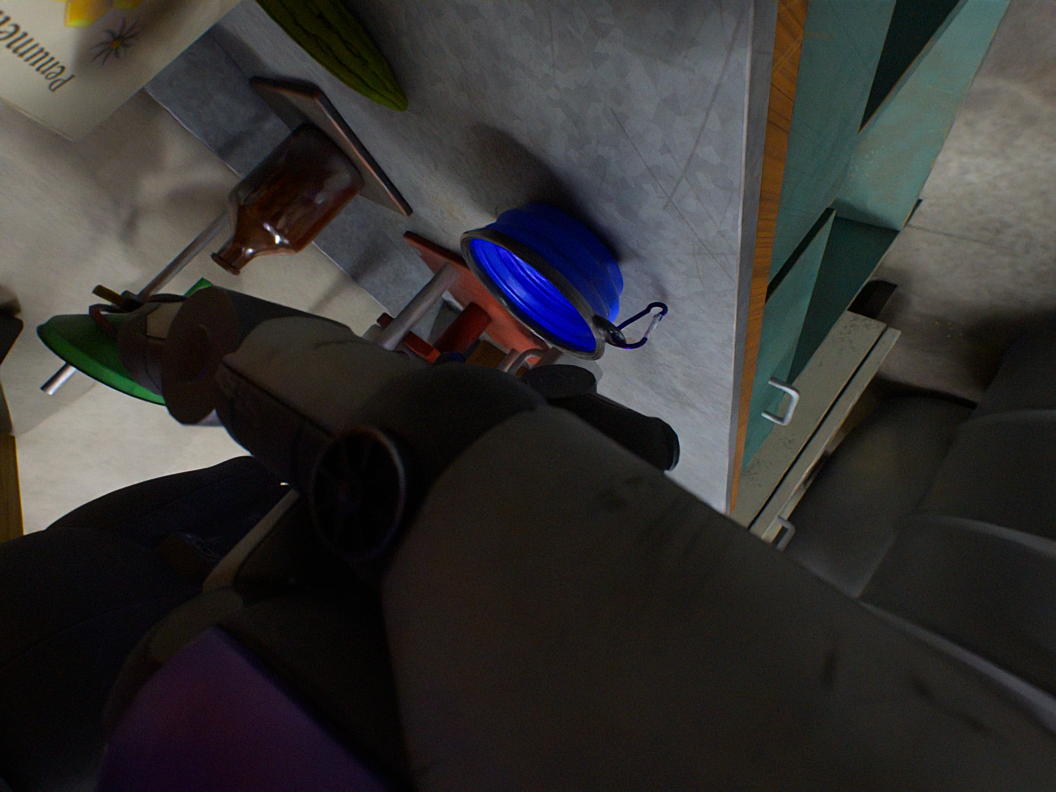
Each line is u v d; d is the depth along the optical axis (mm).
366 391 67
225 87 478
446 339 608
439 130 299
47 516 564
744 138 157
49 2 84
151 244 509
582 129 207
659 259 253
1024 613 694
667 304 289
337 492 54
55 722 116
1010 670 658
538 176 265
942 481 965
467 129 274
